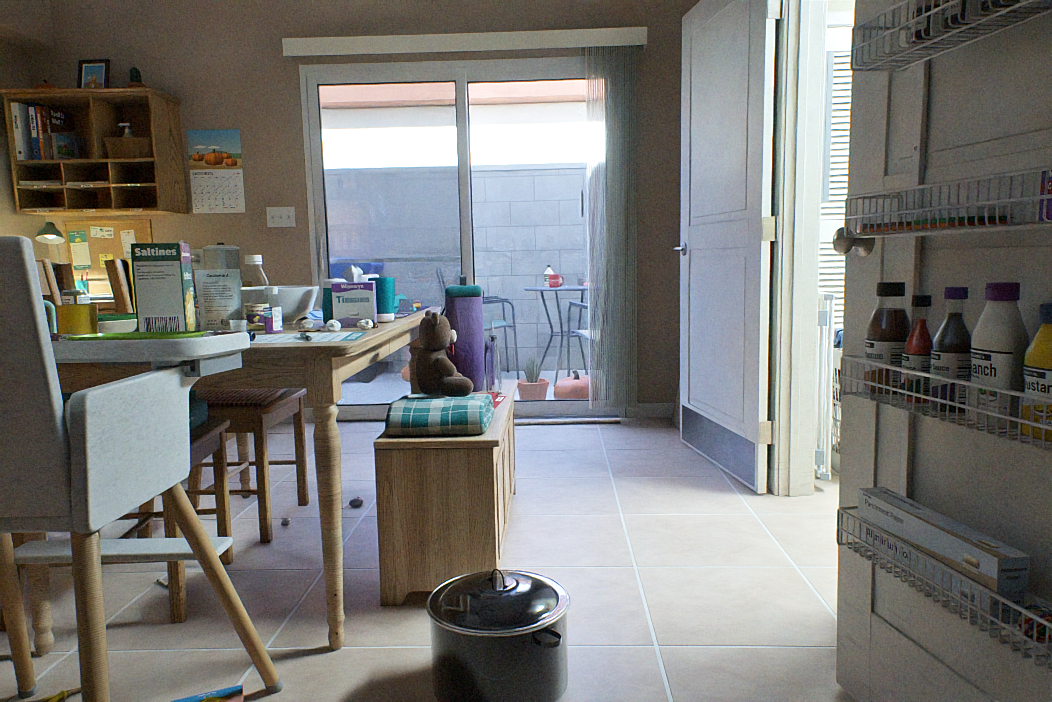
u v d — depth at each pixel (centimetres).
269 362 178.2
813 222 285.0
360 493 313.0
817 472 304.1
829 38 386.3
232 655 186.7
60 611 214.0
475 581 170.5
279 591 221.8
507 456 260.5
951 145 126.9
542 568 233.0
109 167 412.9
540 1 422.6
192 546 151.1
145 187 420.4
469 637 155.3
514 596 162.9
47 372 112.4
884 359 131.0
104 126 419.3
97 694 115.0
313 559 244.8
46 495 116.9
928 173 131.9
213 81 434.3
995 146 118.6
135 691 172.7
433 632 163.3
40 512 117.6
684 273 369.0
